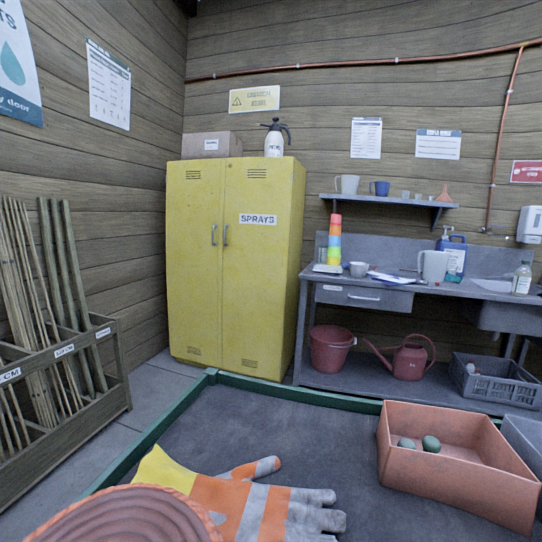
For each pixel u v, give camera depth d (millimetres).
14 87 1035
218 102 2059
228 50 1957
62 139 1234
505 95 1515
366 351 2074
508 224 1633
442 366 1825
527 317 1277
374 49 1675
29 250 1153
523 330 1293
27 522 917
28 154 1103
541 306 1251
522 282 1187
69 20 1209
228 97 2029
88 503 157
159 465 324
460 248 1621
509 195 1602
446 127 1641
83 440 1177
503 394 1464
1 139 1013
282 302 1716
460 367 1694
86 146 1367
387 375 1723
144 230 1934
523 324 1288
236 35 1917
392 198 1651
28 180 1115
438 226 1773
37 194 1159
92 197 1460
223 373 554
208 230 1775
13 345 1005
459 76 1564
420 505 304
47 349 998
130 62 1552
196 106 2117
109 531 144
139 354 1989
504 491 283
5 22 1012
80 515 151
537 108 1485
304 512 279
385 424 363
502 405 1389
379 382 1643
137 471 310
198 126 2143
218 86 2034
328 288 1480
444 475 301
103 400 1287
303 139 1932
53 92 1167
